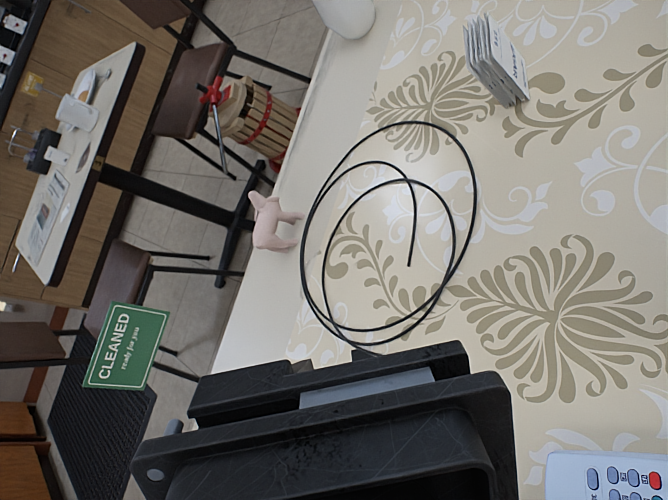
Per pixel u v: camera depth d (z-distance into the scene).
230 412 0.140
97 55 2.816
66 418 2.927
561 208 0.306
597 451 0.240
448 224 0.366
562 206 0.306
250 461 0.115
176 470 0.119
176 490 0.111
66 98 1.280
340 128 0.502
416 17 0.463
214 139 1.655
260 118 1.441
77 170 1.341
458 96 0.396
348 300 0.421
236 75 2.076
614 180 0.287
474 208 0.350
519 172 0.335
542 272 0.303
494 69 0.318
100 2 2.773
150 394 2.200
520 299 0.309
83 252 2.965
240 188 2.147
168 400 2.078
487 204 0.347
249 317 0.524
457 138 0.384
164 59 3.094
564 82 0.329
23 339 1.488
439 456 0.104
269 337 0.488
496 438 0.123
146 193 1.691
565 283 0.291
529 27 0.363
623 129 0.291
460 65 0.404
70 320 3.429
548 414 0.277
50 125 2.714
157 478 0.122
